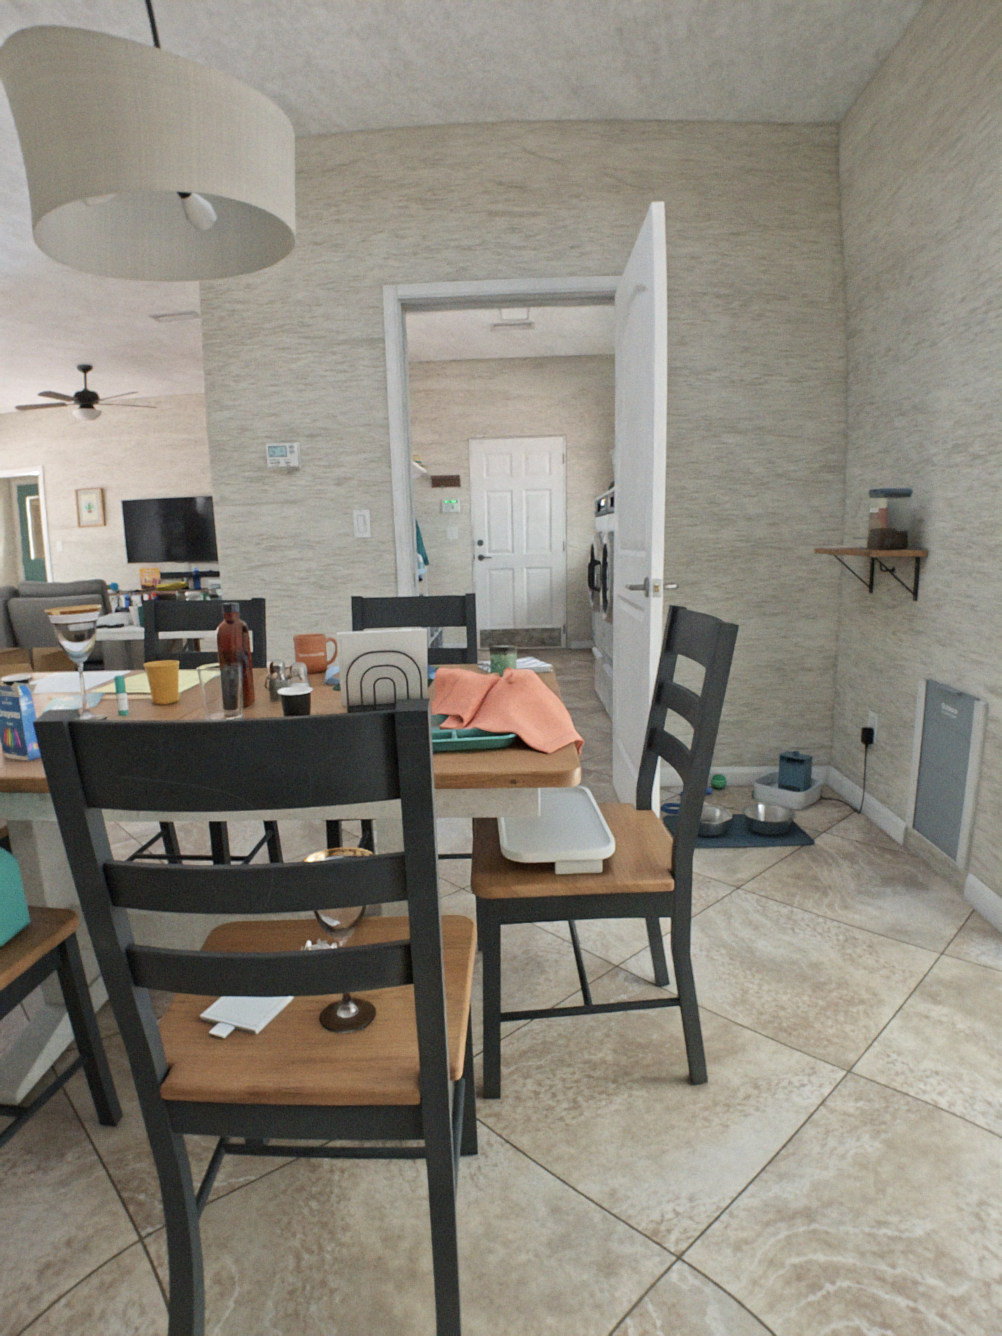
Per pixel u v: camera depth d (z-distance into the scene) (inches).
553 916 55.30
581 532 282.86
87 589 202.13
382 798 29.29
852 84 99.22
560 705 51.92
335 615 125.93
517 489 280.97
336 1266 42.09
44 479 325.42
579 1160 50.86
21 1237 44.32
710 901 87.92
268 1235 44.28
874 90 97.60
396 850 59.40
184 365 265.15
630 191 111.40
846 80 98.33
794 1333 37.66
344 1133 34.77
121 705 57.98
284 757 28.03
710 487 119.30
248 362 118.90
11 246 142.35
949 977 69.17
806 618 122.48
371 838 92.60
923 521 94.45
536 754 44.52
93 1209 45.73
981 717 81.32
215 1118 34.63
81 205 56.78
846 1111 53.17
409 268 115.16
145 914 64.09
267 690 66.88
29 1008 68.35
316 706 59.65
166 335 224.53
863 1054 59.62
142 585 320.94
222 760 27.96
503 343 252.08
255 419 120.53
